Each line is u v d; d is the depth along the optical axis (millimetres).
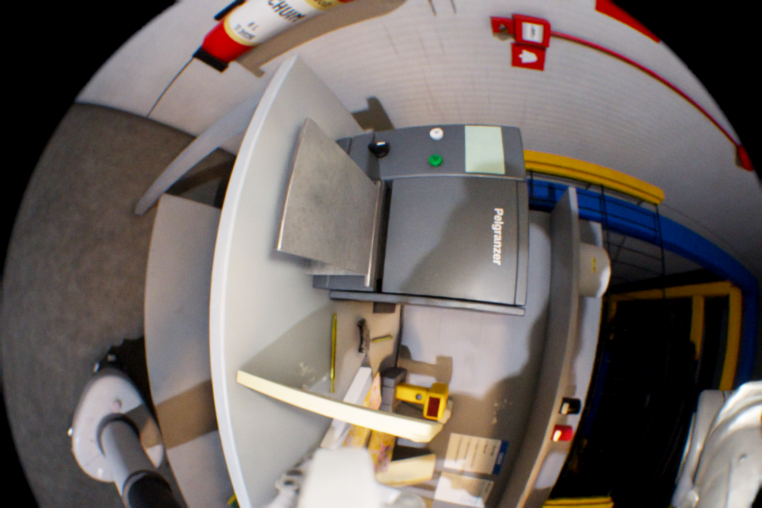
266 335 269
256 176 204
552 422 507
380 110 665
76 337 319
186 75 237
